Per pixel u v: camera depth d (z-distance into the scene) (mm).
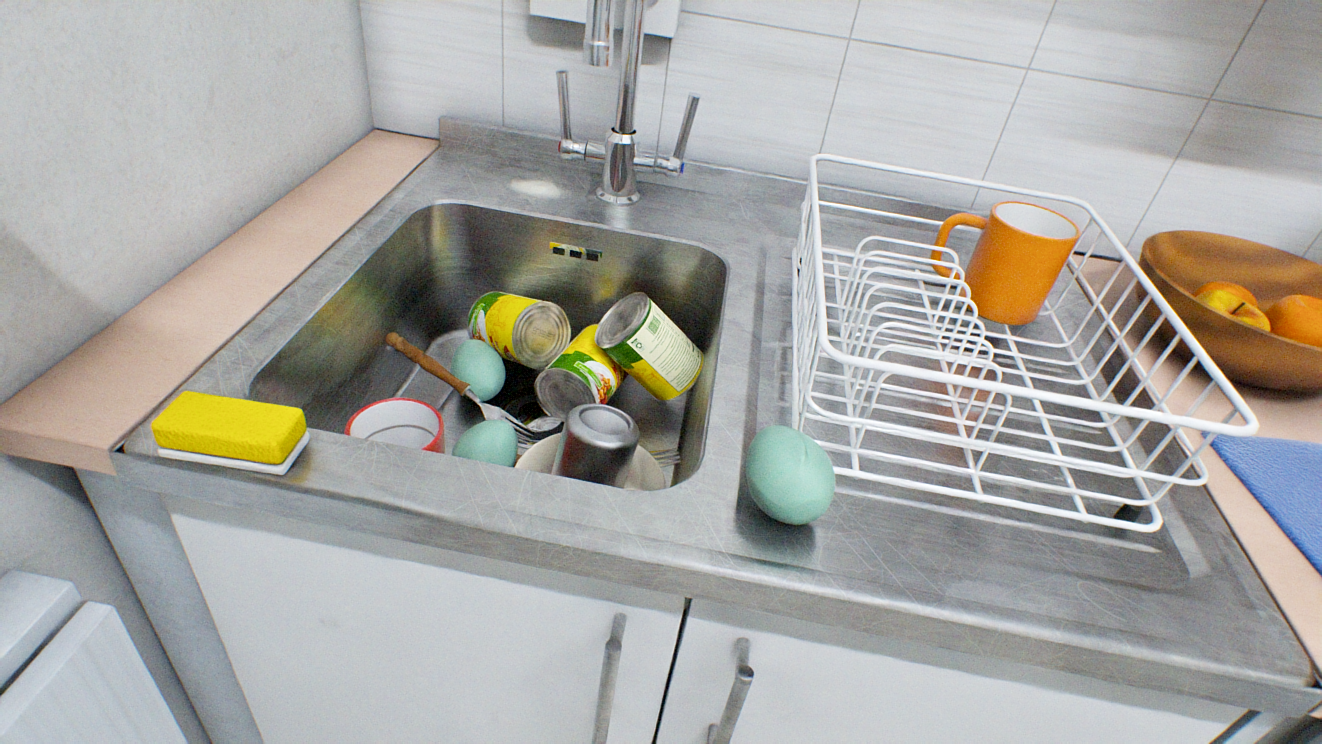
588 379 790
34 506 564
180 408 493
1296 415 705
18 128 496
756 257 826
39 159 515
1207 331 693
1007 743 584
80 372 552
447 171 905
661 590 497
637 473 725
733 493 536
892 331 701
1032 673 528
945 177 758
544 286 894
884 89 861
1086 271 900
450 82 931
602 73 897
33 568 574
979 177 905
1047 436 602
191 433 480
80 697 546
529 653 606
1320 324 704
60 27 512
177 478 501
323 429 690
